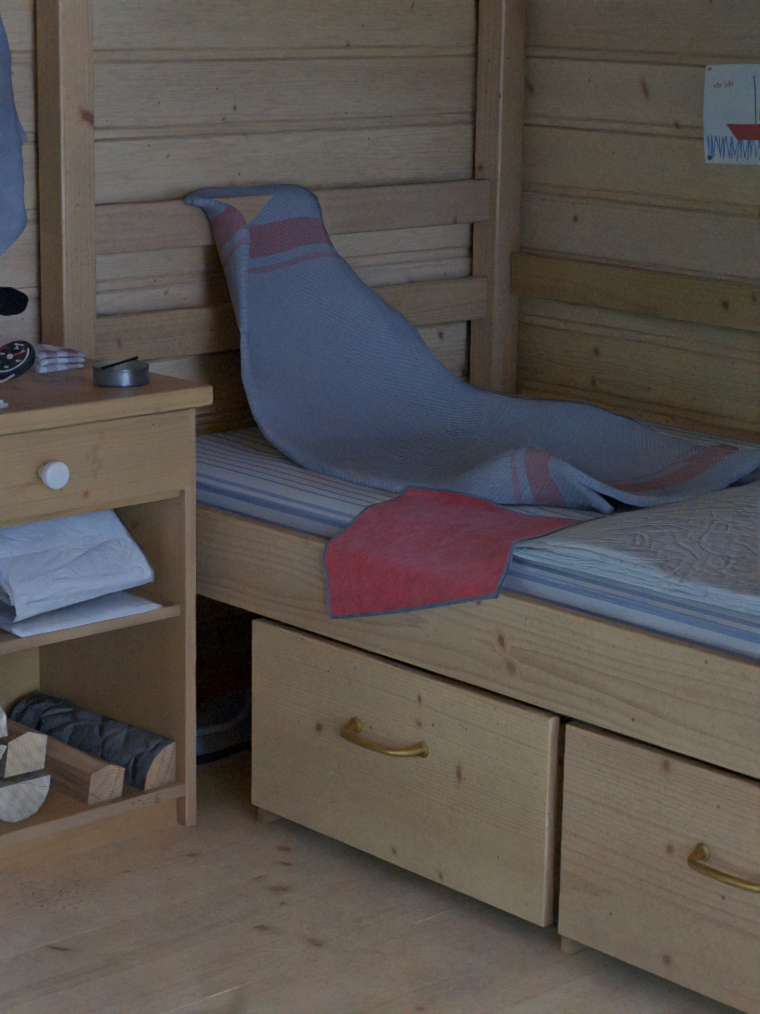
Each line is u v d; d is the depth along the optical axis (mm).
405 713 2821
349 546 2865
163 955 2689
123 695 3153
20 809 2928
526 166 3820
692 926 2520
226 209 3330
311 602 2927
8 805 2914
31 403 2814
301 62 3545
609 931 2615
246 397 3589
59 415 2801
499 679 2693
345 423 3327
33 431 2793
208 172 3461
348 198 3579
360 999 2583
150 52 3351
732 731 2441
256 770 3057
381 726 2857
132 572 2988
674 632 2557
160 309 3445
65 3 3143
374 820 2893
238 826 3096
